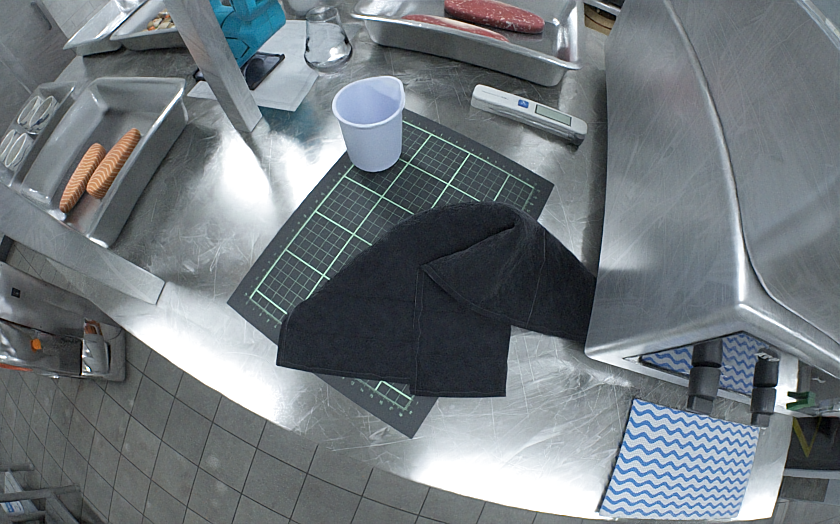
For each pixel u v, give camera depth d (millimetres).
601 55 447
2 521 321
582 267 310
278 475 972
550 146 372
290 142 375
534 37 452
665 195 199
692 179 166
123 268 251
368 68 419
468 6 449
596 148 374
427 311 294
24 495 524
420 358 284
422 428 273
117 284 247
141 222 344
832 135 53
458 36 356
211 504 915
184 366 288
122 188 311
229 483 950
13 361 512
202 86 422
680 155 184
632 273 225
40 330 653
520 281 292
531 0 453
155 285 302
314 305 290
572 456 260
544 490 250
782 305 99
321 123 384
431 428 273
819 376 107
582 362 289
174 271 322
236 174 362
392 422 273
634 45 291
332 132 379
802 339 96
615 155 314
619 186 289
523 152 368
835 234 57
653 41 240
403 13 471
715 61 139
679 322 152
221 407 1046
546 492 249
